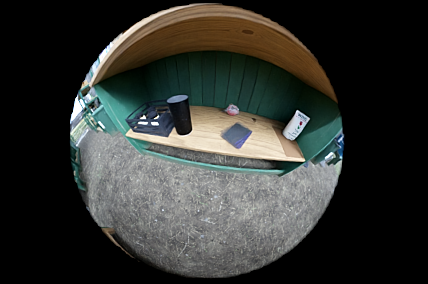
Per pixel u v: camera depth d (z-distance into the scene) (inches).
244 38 4.24
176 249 8.26
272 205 15.77
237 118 21.82
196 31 3.75
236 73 16.10
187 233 12.40
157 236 10.07
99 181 14.61
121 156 26.28
